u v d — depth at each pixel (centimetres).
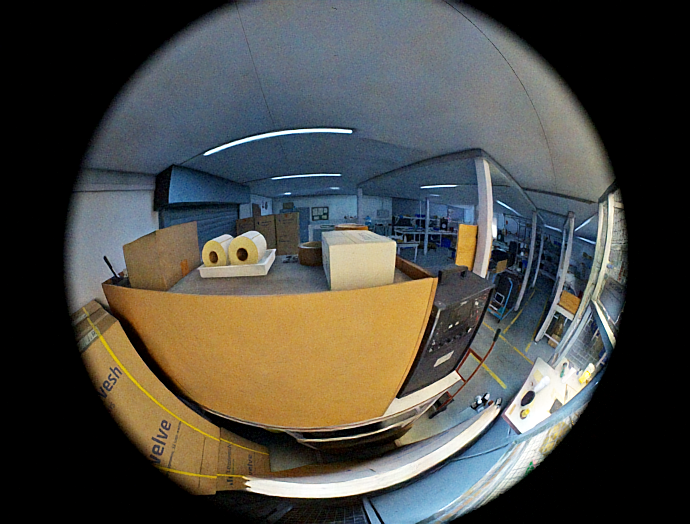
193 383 25.0
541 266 287.4
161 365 19.3
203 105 20.8
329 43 11.4
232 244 37.3
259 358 26.4
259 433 61.3
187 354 22.1
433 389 62.2
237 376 26.9
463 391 98.5
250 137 75.3
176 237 29.7
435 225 797.7
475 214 492.4
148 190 39.9
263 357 26.5
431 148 105.1
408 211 785.7
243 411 33.3
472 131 51.6
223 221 218.4
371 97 48.4
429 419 80.1
